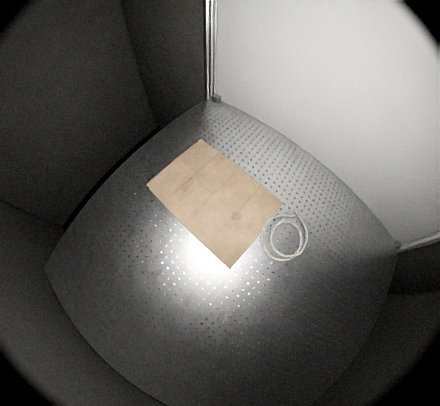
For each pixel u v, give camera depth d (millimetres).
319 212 517
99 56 681
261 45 381
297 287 412
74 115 855
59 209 1165
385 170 353
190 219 499
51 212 1068
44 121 621
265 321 369
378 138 315
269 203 525
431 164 139
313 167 598
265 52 397
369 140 352
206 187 545
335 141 480
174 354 312
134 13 496
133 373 245
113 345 295
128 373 240
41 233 839
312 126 517
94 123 1086
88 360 320
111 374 338
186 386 243
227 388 243
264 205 522
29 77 287
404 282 455
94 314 339
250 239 477
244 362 301
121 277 414
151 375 254
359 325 298
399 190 325
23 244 524
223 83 646
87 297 364
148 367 272
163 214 508
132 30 662
